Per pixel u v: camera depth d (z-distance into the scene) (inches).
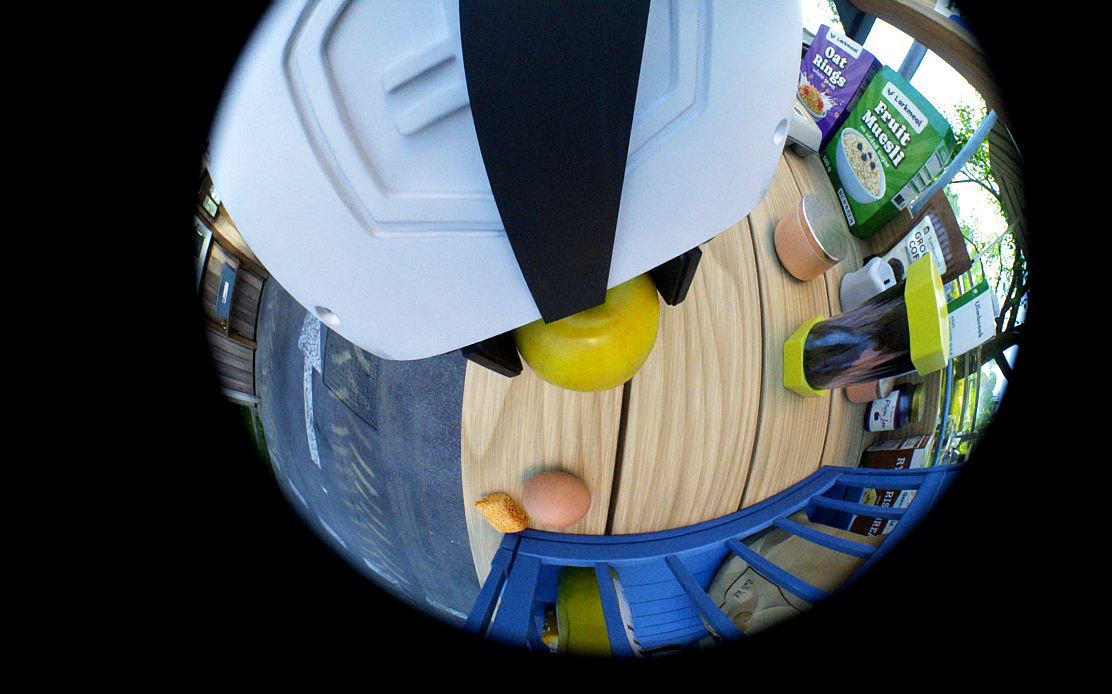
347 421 16.55
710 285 7.91
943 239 3.14
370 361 26.31
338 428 13.94
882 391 3.82
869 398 4.41
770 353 6.94
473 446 4.53
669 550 2.35
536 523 3.38
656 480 4.71
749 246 8.87
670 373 6.46
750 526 2.54
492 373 5.80
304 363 16.41
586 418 5.61
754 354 6.90
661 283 4.26
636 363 3.54
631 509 4.08
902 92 3.99
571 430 5.37
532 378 5.95
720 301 7.68
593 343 3.08
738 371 6.60
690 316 7.34
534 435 5.13
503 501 3.37
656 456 5.16
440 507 14.94
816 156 14.12
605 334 3.17
